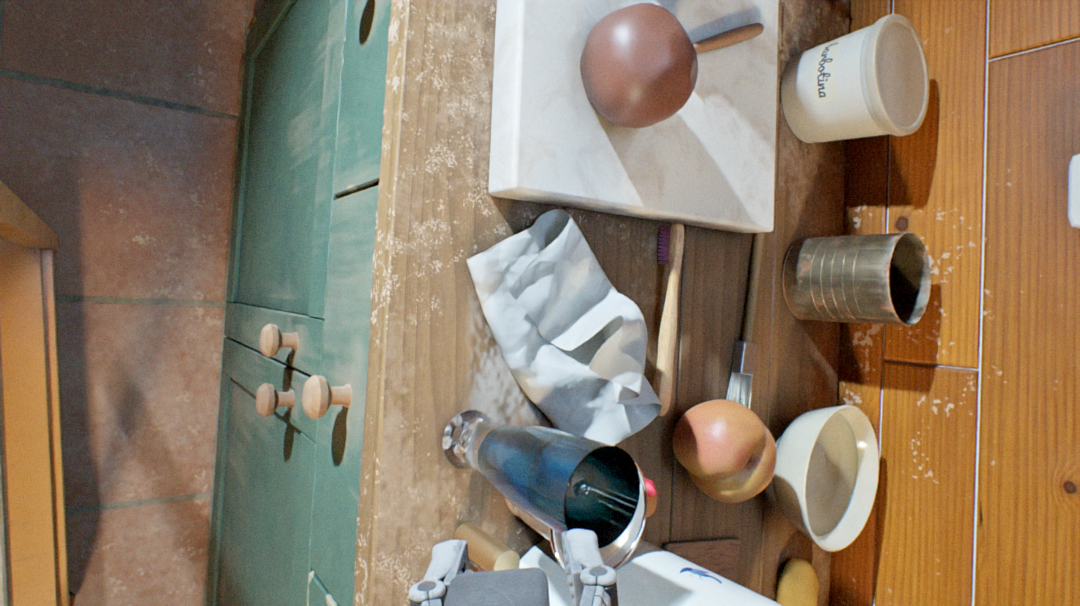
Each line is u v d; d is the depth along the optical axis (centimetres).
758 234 61.7
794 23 66.9
